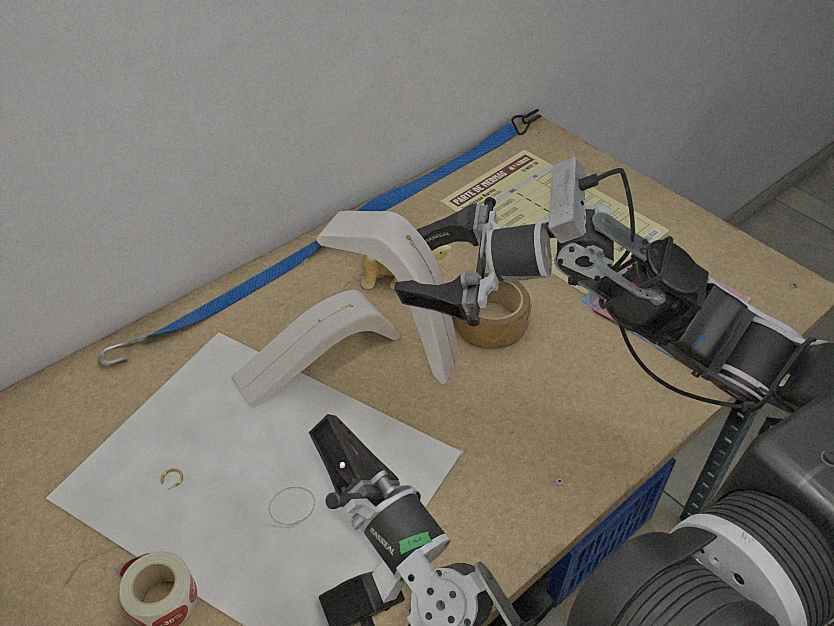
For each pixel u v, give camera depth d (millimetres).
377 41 1142
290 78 1075
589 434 1002
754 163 2434
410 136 1304
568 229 752
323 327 1026
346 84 1148
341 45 1102
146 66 926
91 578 864
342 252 1227
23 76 840
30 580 861
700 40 1777
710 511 549
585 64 1527
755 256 1235
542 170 1377
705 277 819
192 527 905
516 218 1287
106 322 1097
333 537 899
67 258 999
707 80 1910
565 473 963
